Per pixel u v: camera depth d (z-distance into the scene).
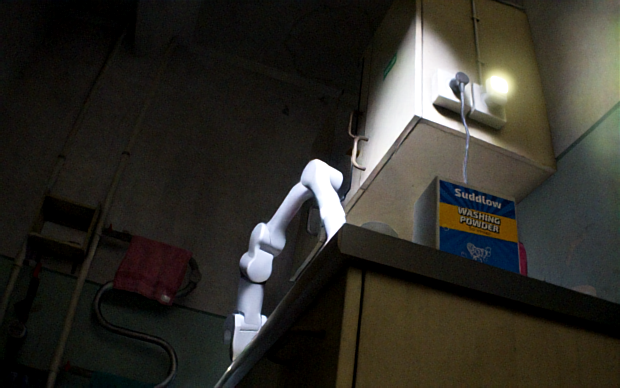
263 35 2.833
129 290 2.122
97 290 2.165
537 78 1.372
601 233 1.025
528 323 0.655
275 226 1.329
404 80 1.252
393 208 1.429
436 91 1.147
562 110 1.257
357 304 0.584
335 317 0.596
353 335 0.566
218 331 2.280
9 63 2.270
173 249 2.267
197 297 2.315
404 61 1.291
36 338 1.982
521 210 1.330
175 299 2.275
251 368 1.006
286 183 2.746
